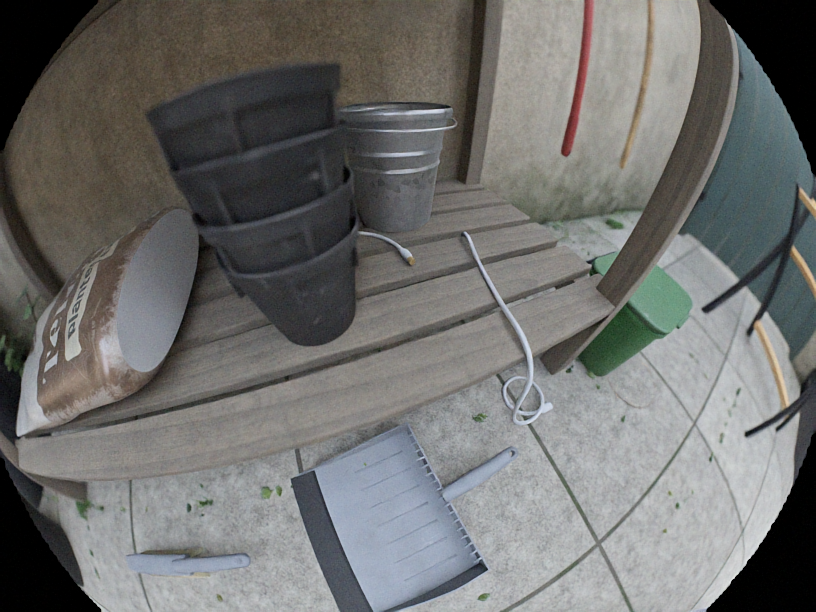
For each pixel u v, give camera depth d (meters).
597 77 0.467
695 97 0.103
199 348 0.248
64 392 0.115
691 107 0.113
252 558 0.238
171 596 0.145
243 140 0.098
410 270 0.337
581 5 0.294
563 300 0.300
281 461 0.349
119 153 0.258
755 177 0.402
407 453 0.365
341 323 0.248
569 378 0.447
